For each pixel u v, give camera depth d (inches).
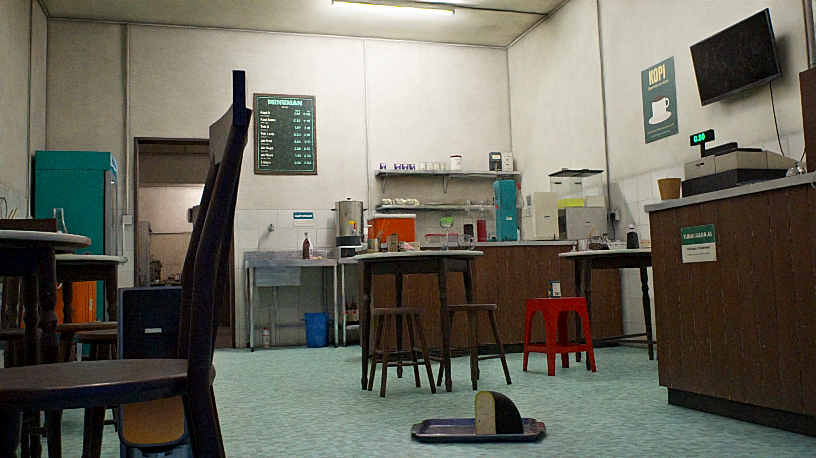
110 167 253.03
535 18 295.59
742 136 189.09
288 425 118.92
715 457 88.27
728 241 110.91
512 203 235.77
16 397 35.60
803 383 97.17
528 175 311.31
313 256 296.53
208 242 40.12
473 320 155.07
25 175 239.94
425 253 151.30
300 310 293.77
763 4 181.49
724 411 113.61
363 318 159.21
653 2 225.36
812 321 95.70
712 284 114.44
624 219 241.43
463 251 154.73
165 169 493.60
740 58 183.14
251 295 265.81
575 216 241.43
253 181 293.31
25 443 96.53
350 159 305.60
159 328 69.82
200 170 500.13
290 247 294.92
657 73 223.50
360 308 233.66
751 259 106.30
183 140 286.43
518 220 320.76
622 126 242.51
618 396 137.32
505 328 228.19
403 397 145.18
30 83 244.58
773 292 102.23
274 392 158.13
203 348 39.79
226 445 104.77
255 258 289.86
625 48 240.36
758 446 93.07
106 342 84.82
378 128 310.32
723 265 112.00
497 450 96.24
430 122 317.32
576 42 271.22
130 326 69.37
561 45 282.34
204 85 291.20
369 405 136.64
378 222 221.70
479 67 326.39
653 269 129.27
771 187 101.59
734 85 186.61
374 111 310.50
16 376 42.91
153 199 566.23
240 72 40.80
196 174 499.13
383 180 308.58
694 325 118.69
